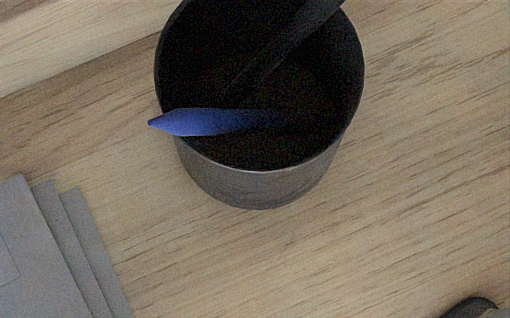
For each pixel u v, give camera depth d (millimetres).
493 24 461
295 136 445
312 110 428
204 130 343
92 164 446
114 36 440
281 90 449
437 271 435
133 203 442
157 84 350
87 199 442
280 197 411
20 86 448
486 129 449
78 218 438
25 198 436
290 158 442
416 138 448
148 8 426
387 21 461
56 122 450
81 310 425
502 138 448
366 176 445
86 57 449
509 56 457
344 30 363
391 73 455
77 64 453
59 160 446
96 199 442
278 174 354
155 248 437
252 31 424
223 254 437
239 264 436
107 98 453
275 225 440
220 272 435
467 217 440
